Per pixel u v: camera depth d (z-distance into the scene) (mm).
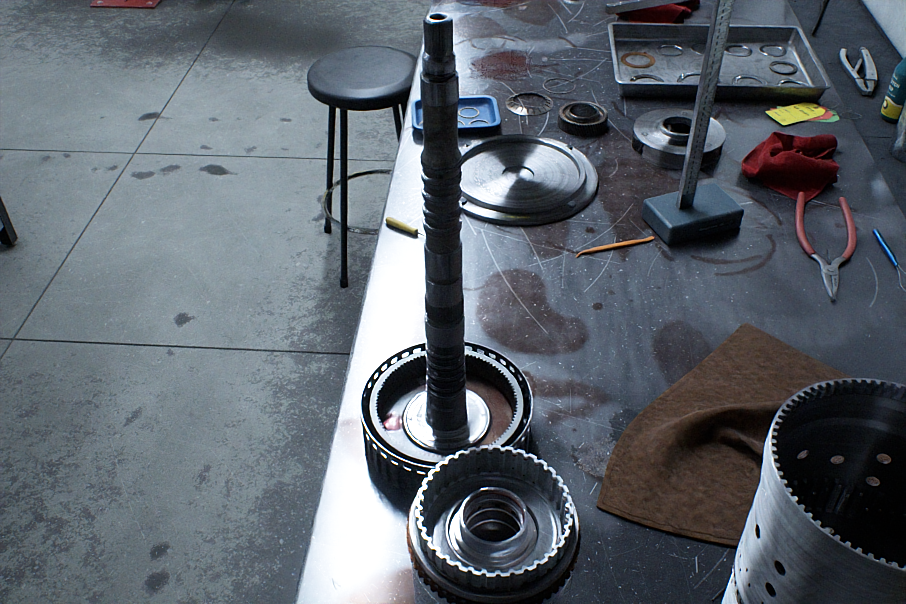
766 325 1355
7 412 2401
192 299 2750
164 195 3191
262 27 4285
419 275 1457
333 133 2719
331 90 2411
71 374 2508
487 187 1630
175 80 3873
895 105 1791
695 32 2101
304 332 2629
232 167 3328
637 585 1022
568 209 1577
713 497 1109
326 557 1055
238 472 2236
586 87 1947
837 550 675
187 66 3975
